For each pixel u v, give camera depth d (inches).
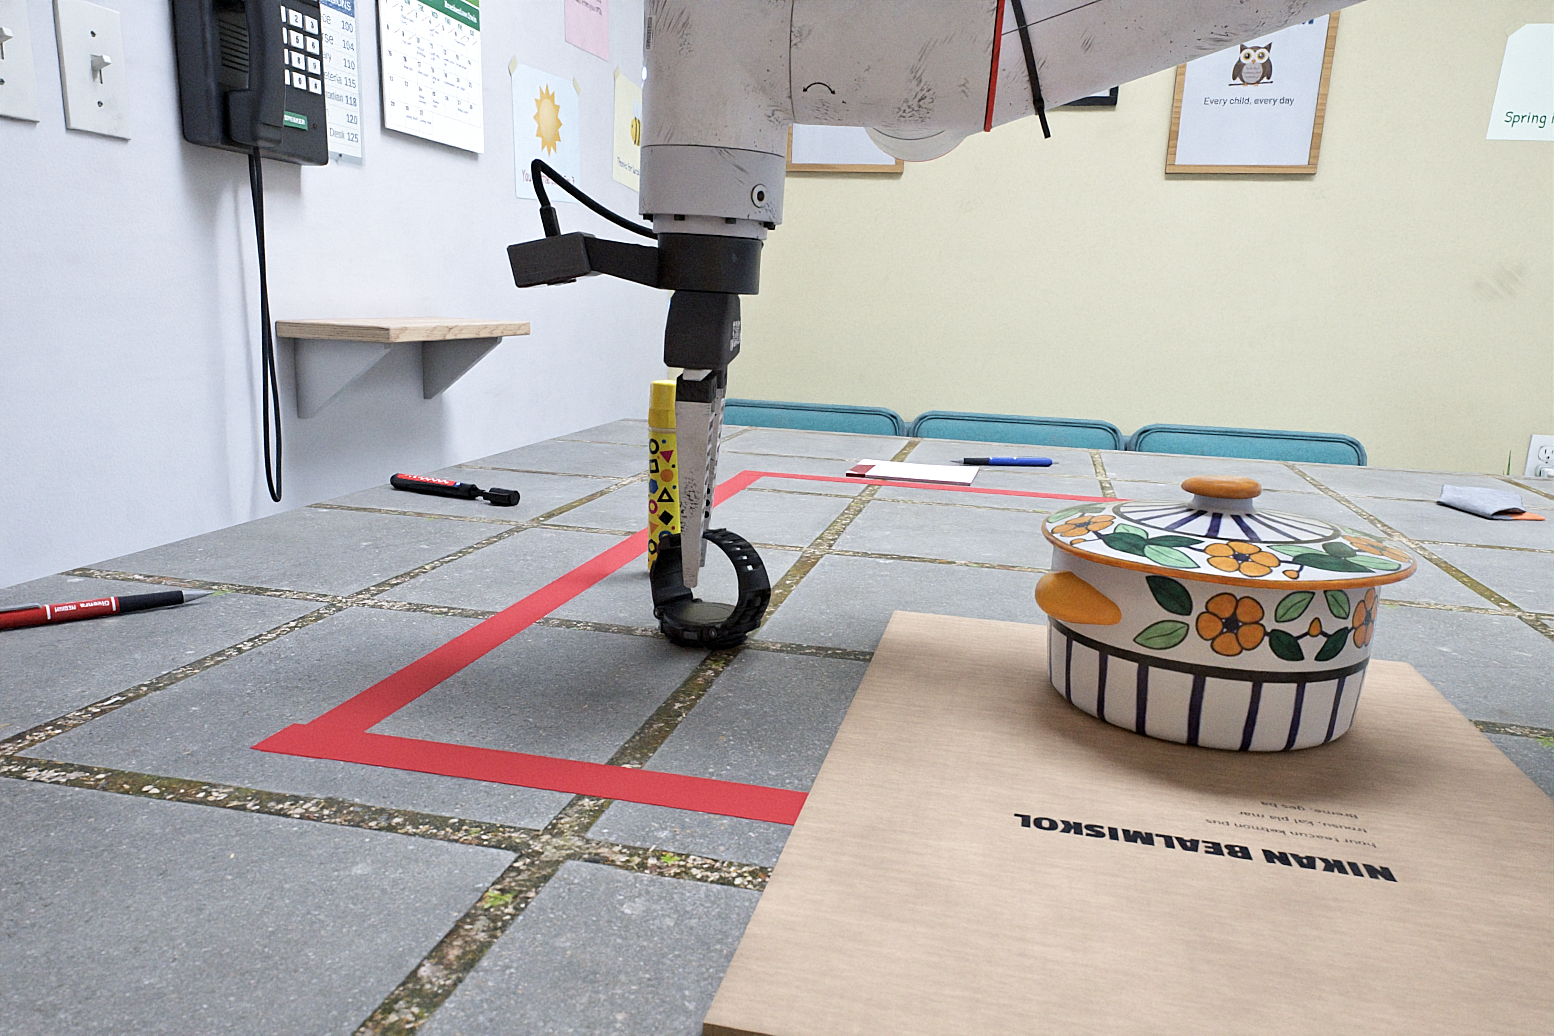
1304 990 12.93
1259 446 88.18
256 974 12.75
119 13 41.88
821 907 14.17
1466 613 30.32
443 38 62.95
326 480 56.08
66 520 41.20
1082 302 98.36
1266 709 19.24
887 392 103.64
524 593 28.55
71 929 13.53
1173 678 19.48
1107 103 94.34
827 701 21.79
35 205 39.01
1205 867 15.62
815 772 18.54
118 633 24.31
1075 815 17.00
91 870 14.83
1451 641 27.65
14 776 17.45
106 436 42.63
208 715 20.02
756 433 62.80
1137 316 97.59
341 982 12.64
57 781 17.32
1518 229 90.22
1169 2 23.98
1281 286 94.66
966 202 98.91
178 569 29.61
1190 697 19.42
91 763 17.97
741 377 106.44
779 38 21.44
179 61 44.49
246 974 12.75
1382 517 44.13
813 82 21.77
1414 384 93.90
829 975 12.78
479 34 66.85
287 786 17.37
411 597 27.81
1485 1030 12.41
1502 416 92.96
